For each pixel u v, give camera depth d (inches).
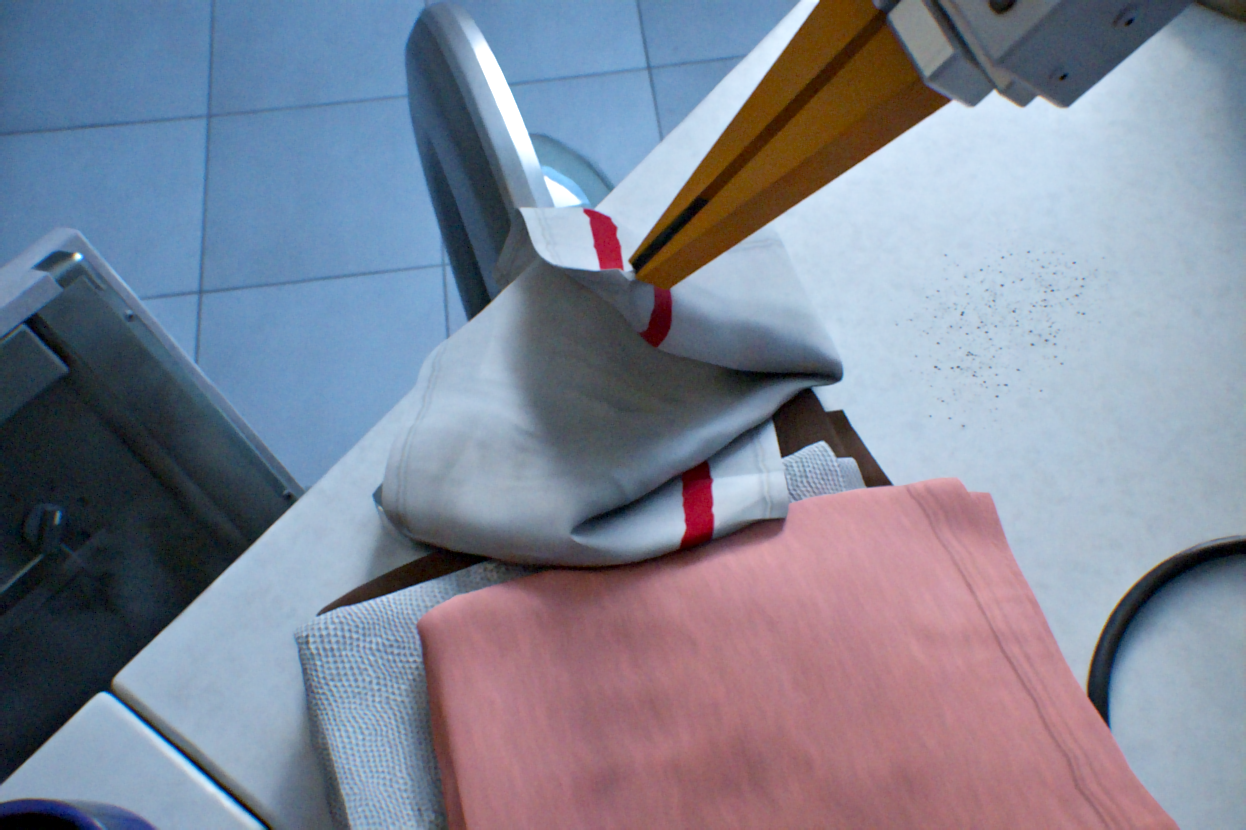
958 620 17.22
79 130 73.20
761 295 19.38
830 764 16.02
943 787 15.95
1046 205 21.99
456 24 34.01
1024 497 19.19
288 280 67.29
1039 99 23.22
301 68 75.14
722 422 18.84
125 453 31.98
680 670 16.59
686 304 17.97
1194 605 18.24
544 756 16.05
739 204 15.49
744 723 16.25
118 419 31.45
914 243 21.72
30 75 75.45
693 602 17.05
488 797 15.63
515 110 31.86
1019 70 13.18
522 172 31.03
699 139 23.14
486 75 32.32
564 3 77.07
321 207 69.75
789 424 19.55
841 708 16.31
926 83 13.88
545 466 18.34
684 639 16.80
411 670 17.37
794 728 16.22
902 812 15.81
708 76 73.54
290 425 62.70
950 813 15.83
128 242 68.98
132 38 76.78
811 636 16.76
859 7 14.67
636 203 22.45
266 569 19.13
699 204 15.99
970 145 22.76
